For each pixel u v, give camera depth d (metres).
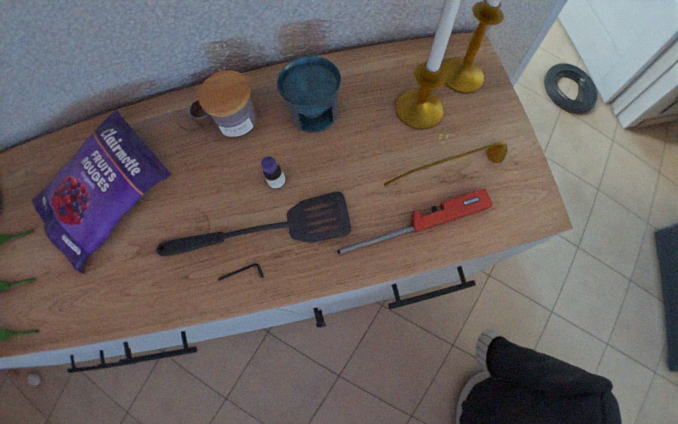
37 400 1.270
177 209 0.637
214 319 0.586
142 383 1.315
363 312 1.405
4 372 1.295
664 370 1.314
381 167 0.659
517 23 0.761
